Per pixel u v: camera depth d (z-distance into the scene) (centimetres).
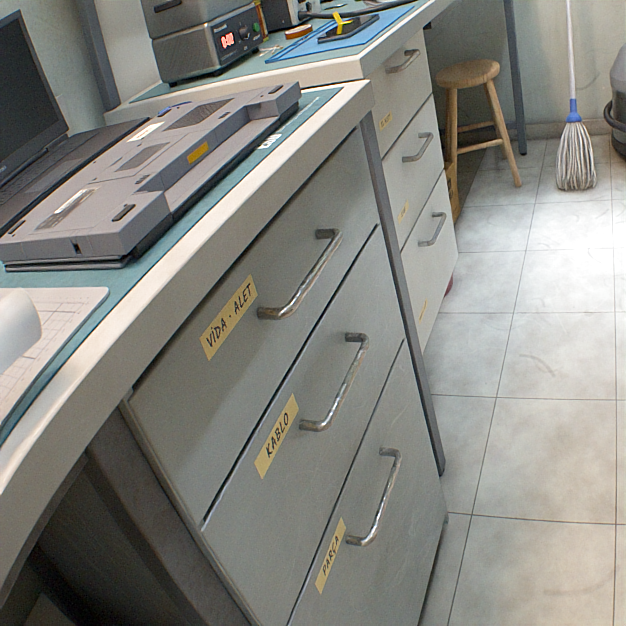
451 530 115.3
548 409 138.9
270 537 52.5
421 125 125.6
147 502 38.1
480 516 117.1
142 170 49.7
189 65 94.2
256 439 51.6
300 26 126.1
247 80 87.8
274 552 53.0
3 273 45.1
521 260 196.2
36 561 67.8
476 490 122.8
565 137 229.2
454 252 150.0
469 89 281.5
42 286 40.5
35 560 67.6
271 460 53.8
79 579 68.2
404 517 88.9
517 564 106.3
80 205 45.6
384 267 84.5
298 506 58.2
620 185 228.8
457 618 98.8
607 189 227.8
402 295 105.3
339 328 69.8
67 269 41.8
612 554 104.1
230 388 48.2
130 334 33.7
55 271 42.5
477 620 97.9
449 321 175.1
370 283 79.4
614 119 237.3
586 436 129.7
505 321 170.4
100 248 39.5
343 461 69.2
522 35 263.4
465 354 161.3
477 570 106.7
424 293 125.2
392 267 102.0
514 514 116.0
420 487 97.1
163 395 39.8
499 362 156.1
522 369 152.3
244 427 49.9
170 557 39.8
